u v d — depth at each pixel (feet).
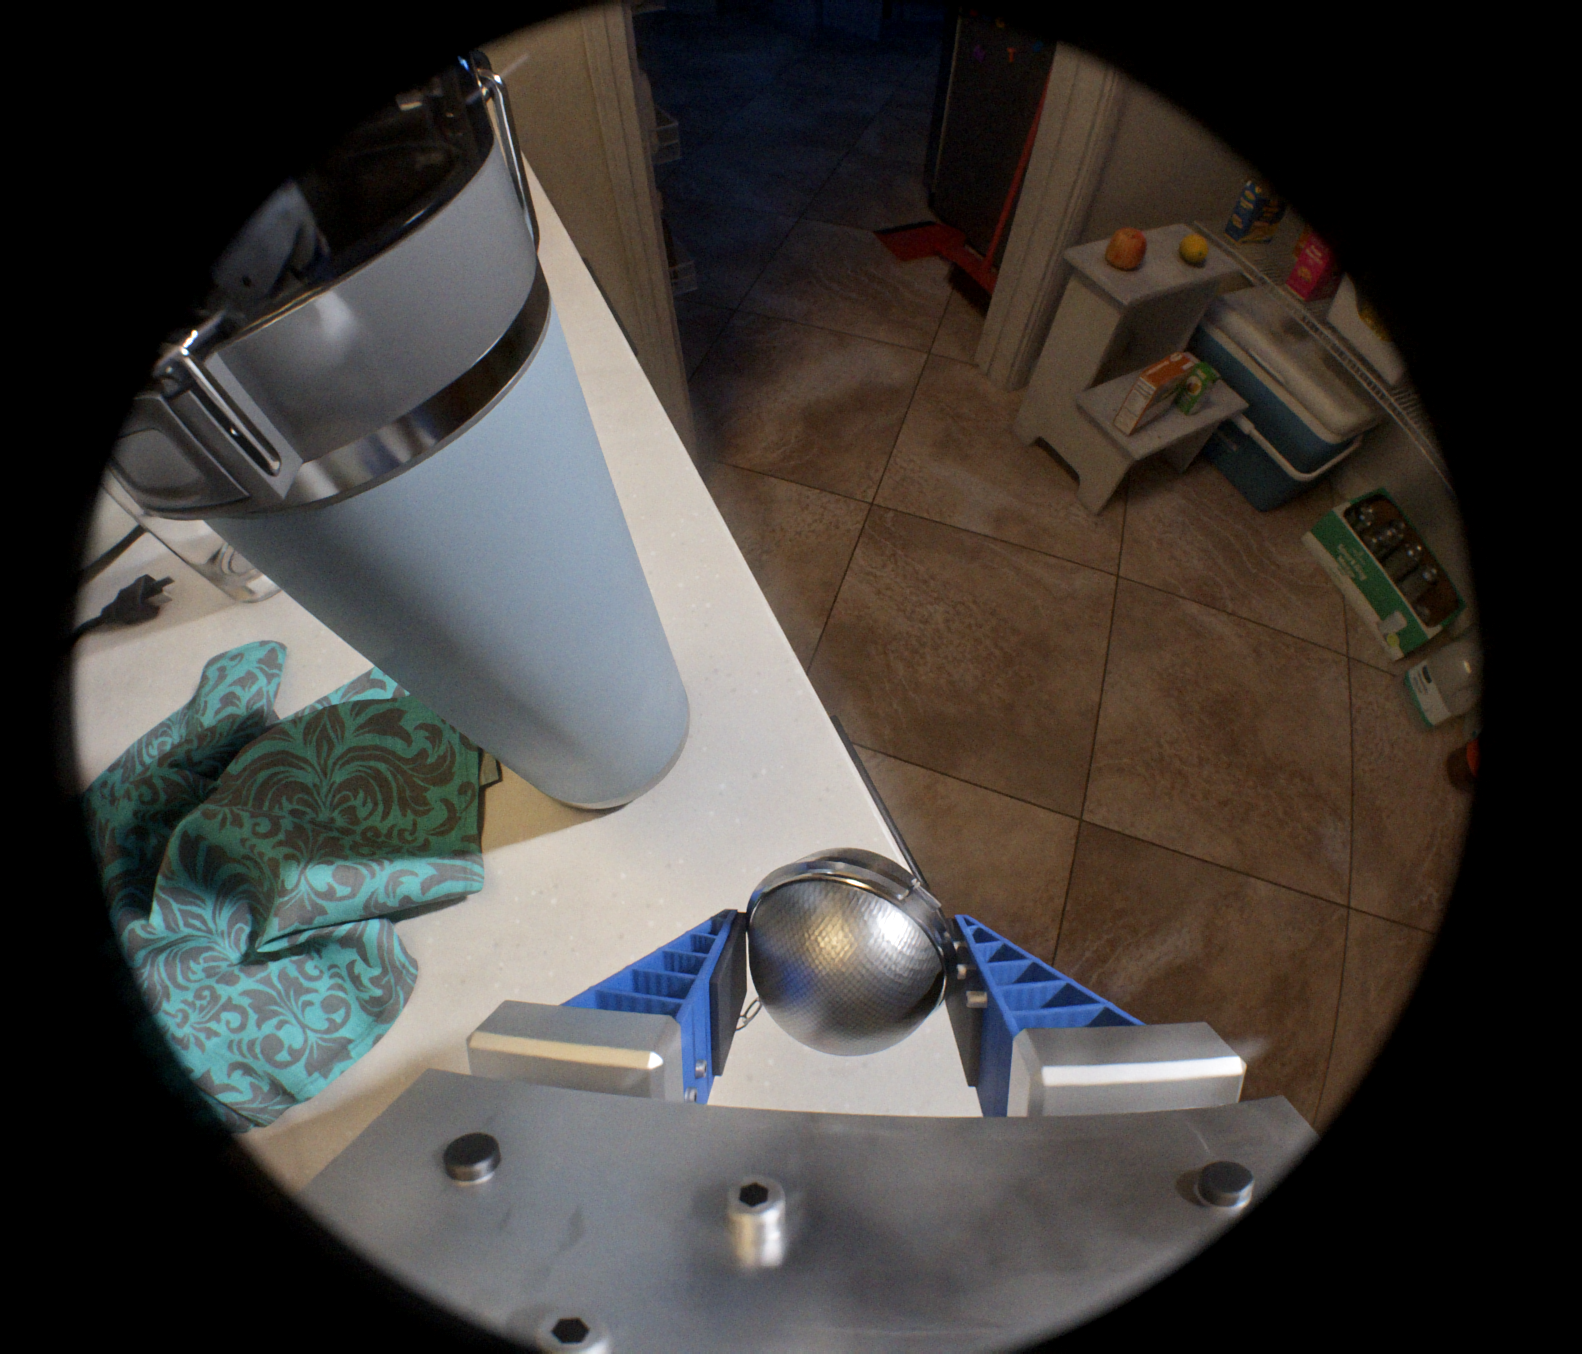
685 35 10.200
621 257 3.105
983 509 4.872
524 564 0.398
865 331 5.806
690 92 8.575
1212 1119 0.202
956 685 4.237
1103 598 4.519
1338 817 3.788
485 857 0.856
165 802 0.713
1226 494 4.955
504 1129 0.212
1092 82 3.117
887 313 5.928
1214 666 4.276
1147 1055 0.243
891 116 8.060
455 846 0.851
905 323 5.860
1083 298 3.918
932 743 4.065
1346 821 3.774
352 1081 0.729
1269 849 3.721
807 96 8.410
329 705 0.926
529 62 2.113
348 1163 0.183
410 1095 0.226
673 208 6.878
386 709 0.871
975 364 5.602
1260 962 3.434
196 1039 0.623
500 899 0.832
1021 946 3.535
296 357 0.223
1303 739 4.029
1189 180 4.005
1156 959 3.475
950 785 3.946
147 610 1.010
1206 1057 0.236
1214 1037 0.249
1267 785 3.899
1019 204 4.263
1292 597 4.521
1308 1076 3.123
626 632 0.565
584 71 2.251
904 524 4.816
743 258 6.370
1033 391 4.778
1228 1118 0.200
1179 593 4.535
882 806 1.271
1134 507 4.883
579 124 2.454
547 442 0.362
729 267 6.299
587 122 2.461
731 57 9.376
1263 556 4.685
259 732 0.854
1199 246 3.569
